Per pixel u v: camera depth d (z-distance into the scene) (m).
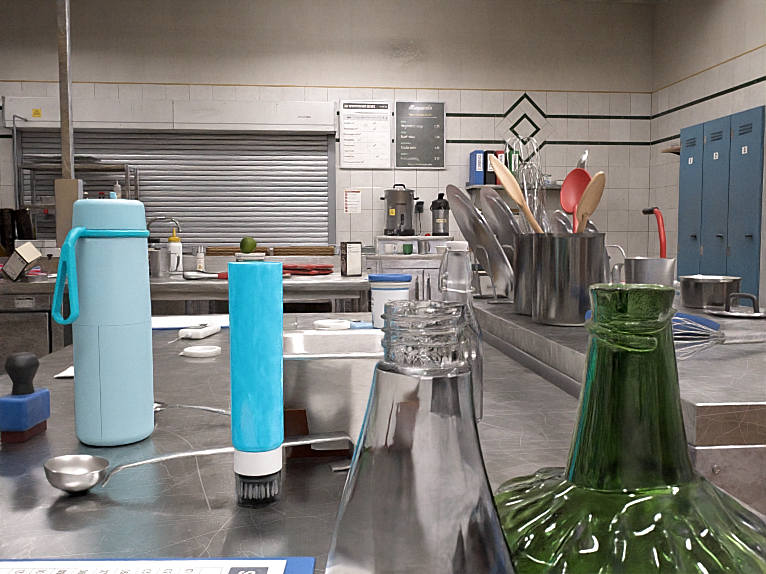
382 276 1.397
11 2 6.111
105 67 6.220
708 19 5.741
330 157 6.393
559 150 6.649
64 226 3.358
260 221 6.391
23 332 2.717
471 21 6.499
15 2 6.114
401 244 5.932
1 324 2.707
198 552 0.471
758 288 4.195
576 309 1.230
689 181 4.921
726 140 4.477
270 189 6.378
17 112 5.950
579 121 6.649
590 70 6.635
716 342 0.932
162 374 1.077
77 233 0.680
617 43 6.643
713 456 0.673
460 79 6.525
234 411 0.545
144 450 0.696
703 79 5.807
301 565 0.444
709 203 4.675
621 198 6.737
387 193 6.261
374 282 1.410
